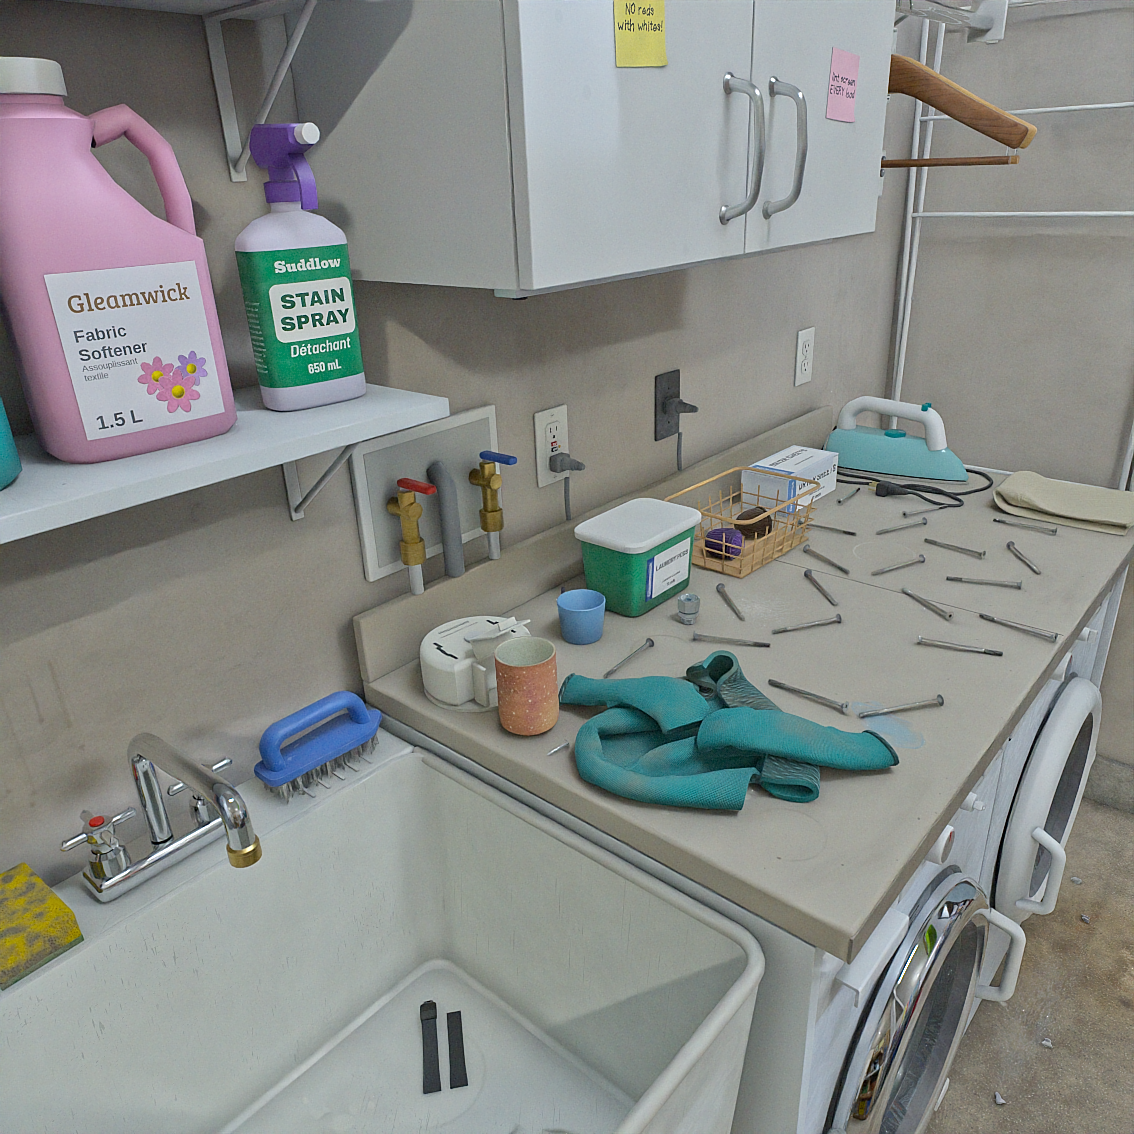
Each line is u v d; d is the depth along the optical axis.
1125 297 1.856
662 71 0.844
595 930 0.935
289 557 1.037
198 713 0.996
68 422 0.677
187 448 0.729
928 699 1.038
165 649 0.947
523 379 1.260
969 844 1.234
